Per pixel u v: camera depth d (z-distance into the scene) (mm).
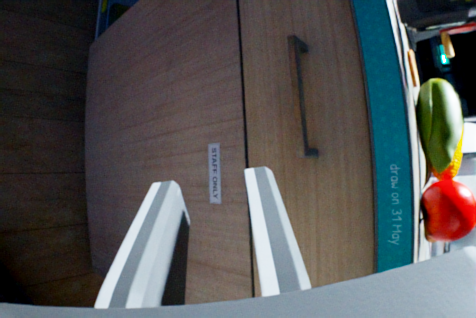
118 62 632
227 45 403
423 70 1876
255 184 83
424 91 313
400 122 237
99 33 791
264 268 51
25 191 687
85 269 805
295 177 331
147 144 534
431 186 267
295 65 290
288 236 59
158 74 516
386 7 240
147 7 558
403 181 235
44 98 746
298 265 51
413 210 229
